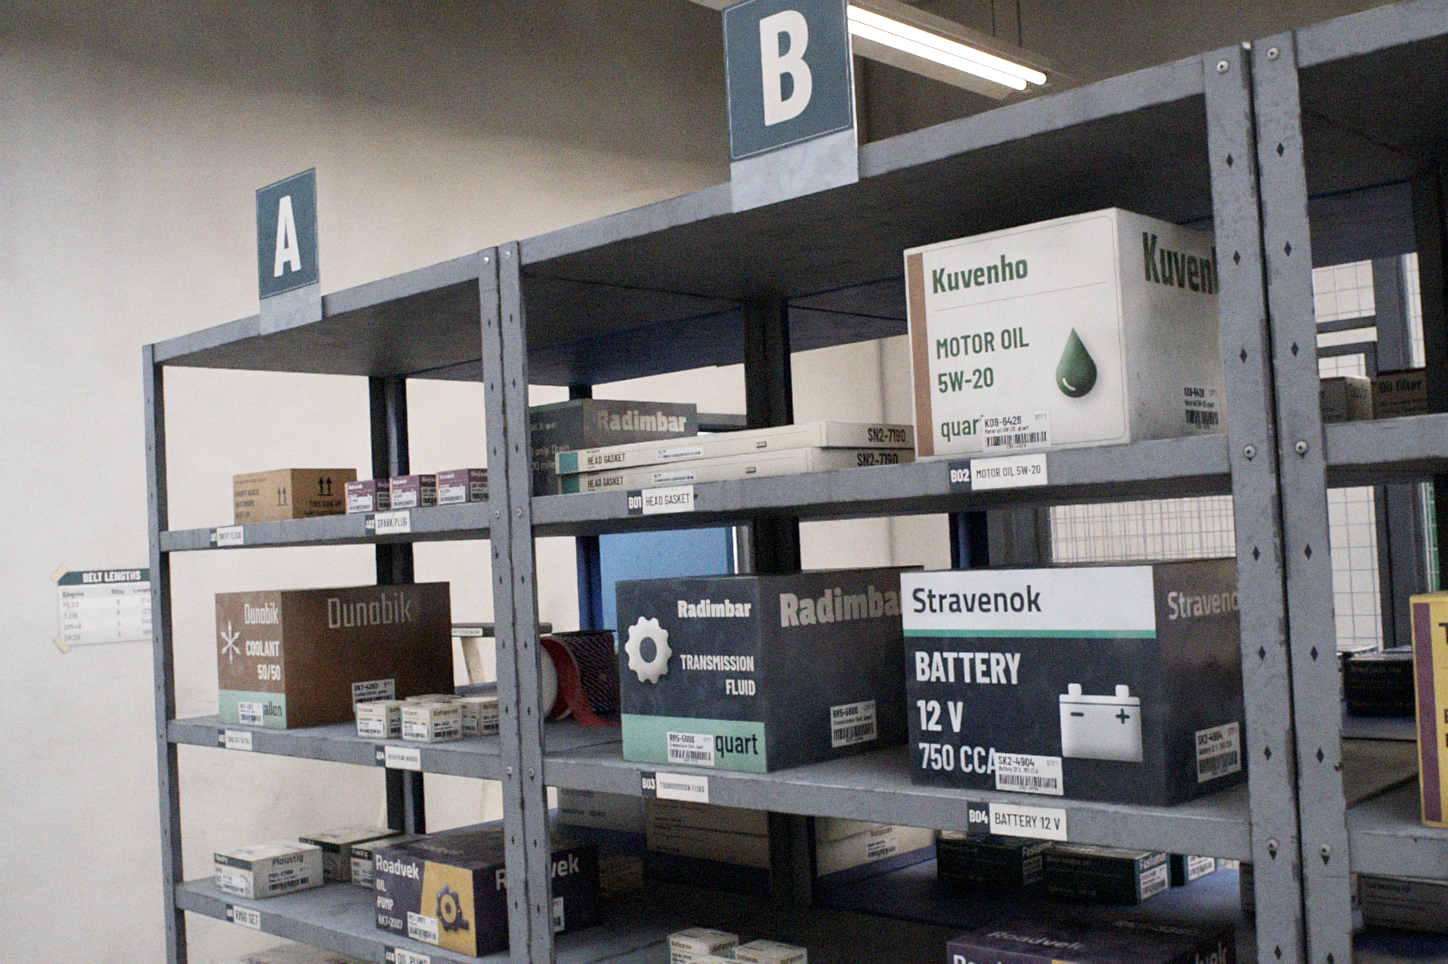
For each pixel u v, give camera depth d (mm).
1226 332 1176
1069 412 1308
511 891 1788
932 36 4607
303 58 4336
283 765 4151
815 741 1601
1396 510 3256
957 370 1385
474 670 4198
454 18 4738
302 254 2088
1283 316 1145
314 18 4370
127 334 3906
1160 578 1253
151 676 3895
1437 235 1501
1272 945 1152
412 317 2099
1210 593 1308
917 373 1415
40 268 3751
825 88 1446
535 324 2221
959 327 1383
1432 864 1073
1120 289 1275
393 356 2484
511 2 4909
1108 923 1426
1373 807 1192
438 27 4691
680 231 1622
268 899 2262
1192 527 4755
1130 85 1234
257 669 2244
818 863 2246
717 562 5810
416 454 4536
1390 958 1660
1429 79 1175
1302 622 1136
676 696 1639
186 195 4049
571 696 2090
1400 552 3250
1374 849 1101
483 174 4784
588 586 3085
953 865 2169
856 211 1566
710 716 1603
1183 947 1329
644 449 1668
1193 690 1279
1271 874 1153
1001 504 1942
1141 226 1310
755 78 1508
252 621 2253
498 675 1801
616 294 1999
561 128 5032
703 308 2153
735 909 2068
